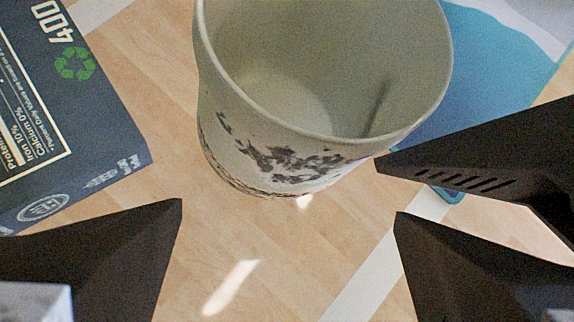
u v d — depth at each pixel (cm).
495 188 11.7
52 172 21.0
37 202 21.1
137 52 28.0
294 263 25.5
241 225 25.6
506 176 10.7
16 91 22.0
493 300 6.4
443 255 8.3
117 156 22.0
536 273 6.8
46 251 6.2
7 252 6.0
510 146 10.4
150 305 8.6
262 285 24.7
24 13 23.6
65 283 5.4
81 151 21.7
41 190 20.7
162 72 27.9
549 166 9.8
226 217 25.6
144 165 25.2
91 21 28.1
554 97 34.0
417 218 10.6
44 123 21.8
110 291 6.3
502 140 10.6
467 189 12.3
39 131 21.6
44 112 22.0
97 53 27.4
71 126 22.0
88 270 5.7
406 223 10.5
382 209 27.8
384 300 25.8
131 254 7.2
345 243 26.5
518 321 5.7
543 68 34.5
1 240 6.5
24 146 21.2
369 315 25.3
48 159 21.2
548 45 35.4
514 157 10.3
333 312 24.9
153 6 29.4
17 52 22.7
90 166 21.5
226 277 24.4
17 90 22.1
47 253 6.1
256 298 24.4
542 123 10.2
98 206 24.3
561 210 11.7
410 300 26.1
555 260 29.1
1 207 20.1
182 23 29.4
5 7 23.5
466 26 34.3
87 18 28.1
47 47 23.2
